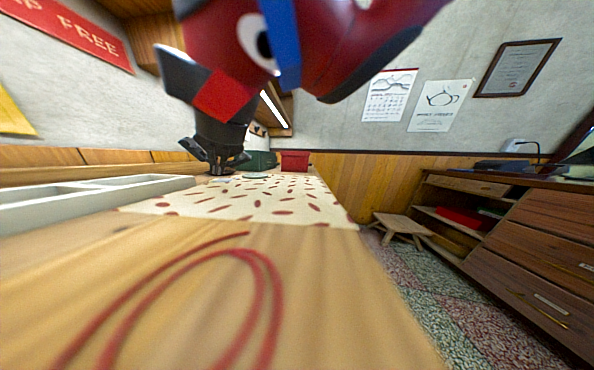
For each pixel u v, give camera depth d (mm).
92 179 195
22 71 155
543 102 788
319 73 126
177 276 66
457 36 735
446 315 569
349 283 66
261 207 159
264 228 114
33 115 163
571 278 433
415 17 99
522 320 551
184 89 130
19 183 145
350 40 105
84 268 70
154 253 82
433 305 607
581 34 669
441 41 752
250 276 68
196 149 220
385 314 53
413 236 971
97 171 199
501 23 694
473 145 927
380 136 993
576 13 647
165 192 198
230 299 57
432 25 733
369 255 86
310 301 57
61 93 180
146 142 279
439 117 891
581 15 647
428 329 520
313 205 171
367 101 914
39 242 89
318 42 104
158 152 294
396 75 837
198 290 61
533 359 448
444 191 1041
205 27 93
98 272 68
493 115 846
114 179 203
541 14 663
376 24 101
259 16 89
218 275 68
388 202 1186
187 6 86
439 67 796
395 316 53
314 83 147
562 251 452
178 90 129
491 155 924
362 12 100
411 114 910
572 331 423
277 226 118
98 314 51
